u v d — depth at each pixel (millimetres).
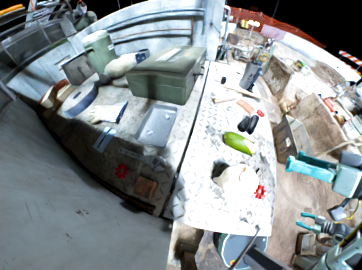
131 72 417
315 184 681
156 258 80
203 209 258
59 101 627
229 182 180
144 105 497
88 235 68
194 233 405
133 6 479
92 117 444
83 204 125
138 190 240
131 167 341
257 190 252
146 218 215
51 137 394
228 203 257
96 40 527
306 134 799
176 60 459
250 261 315
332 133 399
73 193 134
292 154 774
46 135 340
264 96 1795
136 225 157
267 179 273
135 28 688
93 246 57
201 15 473
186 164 338
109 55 715
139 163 347
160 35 726
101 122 464
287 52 1702
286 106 1442
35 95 693
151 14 524
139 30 705
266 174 283
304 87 1058
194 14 481
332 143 393
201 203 268
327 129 475
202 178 309
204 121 424
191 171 324
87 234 69
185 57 484
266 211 215
